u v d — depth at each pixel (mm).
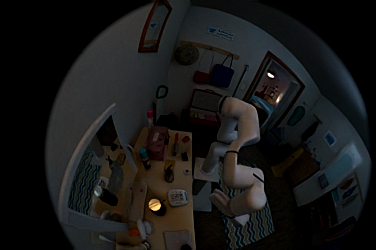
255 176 284
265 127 2520
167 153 776
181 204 549
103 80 182
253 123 329
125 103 448
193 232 496
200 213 1241
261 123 3815
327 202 1047
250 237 1153
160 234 429
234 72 1293
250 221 1326
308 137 1936
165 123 1117
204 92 1496
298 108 1701
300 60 749
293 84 1487
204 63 1155
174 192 575
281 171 2016
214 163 745
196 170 855
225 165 309
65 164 83
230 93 1622
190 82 1404
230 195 1529
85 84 95
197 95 1526
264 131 2545
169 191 564
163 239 416
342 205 605
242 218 340
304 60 643
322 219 1010
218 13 379
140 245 261
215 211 1313
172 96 1563
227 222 1247
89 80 105
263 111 3799
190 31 665
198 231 1080
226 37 771
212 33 716
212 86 1500
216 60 1121
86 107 151
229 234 1138
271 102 5713
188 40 798
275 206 1613
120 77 289
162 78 1040
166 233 434
